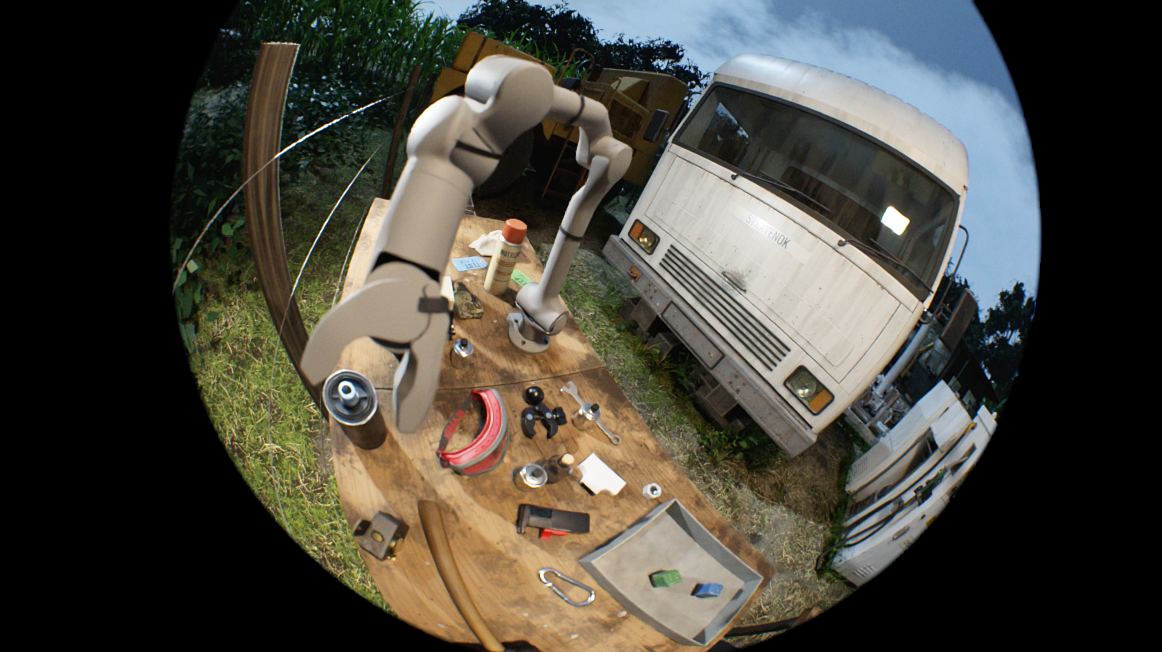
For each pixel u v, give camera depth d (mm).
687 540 243
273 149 158
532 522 215
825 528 576
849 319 958
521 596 92
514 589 102
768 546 574
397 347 141
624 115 3648
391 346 138
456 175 186
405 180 165
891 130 882
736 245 1551
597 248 3590
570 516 244
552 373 539
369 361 320
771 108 1795
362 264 482
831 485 1015
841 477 1083
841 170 1901
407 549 89
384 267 143
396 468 199
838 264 1059
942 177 606
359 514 90
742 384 1292
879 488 584
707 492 1003
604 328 2146
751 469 1178
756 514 840
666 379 1874
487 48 2180
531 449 355
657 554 212
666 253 1943
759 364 1296
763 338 1316
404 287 143
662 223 2016
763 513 842
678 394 1763
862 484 777
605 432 447
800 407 1031
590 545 215
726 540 241
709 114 2126
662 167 2086
